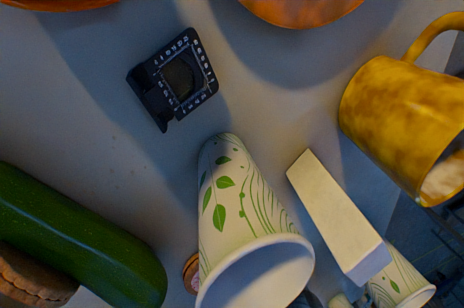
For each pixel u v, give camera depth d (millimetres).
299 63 183
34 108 141
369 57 202
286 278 147
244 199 123
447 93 141
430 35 172
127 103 157
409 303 295
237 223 111
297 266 141
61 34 127
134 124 165
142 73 146
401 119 157
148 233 225
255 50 166
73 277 164
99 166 173
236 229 109
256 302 150
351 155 265
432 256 3221
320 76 196
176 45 135
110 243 177
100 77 143
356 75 200
